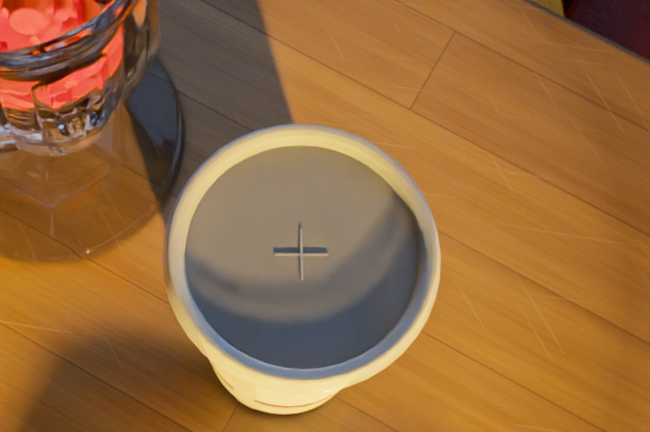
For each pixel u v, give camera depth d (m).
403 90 0.724
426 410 0.686
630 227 0.705
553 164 0.713
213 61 0.729
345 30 0.731
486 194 0.710
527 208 0.709
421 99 0.722
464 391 0.688
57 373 0.693
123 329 0.698
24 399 0.691
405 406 0.687
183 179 0.715
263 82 0.726
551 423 0.684
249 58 0.729
